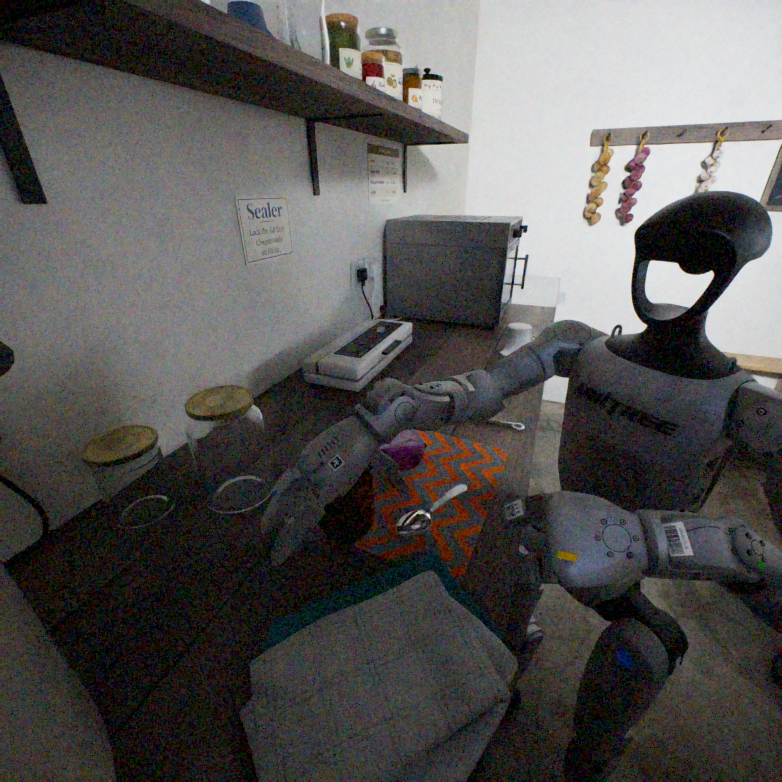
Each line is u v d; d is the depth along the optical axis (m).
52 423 0.542
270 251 0.882
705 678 1.198
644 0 1.795
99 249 0.560
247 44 0.468
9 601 0.191
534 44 2.001
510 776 1.000
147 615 0.445
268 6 0.764
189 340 0.727
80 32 0.408
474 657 0.354
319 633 0.388
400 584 0.434
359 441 0.430
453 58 1.786
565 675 1.207
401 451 0.626
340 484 0.418
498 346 1.195
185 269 0.694
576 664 1.235
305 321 1.061
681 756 1.034
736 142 1.876
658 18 1.802
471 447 0.725
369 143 1.207
